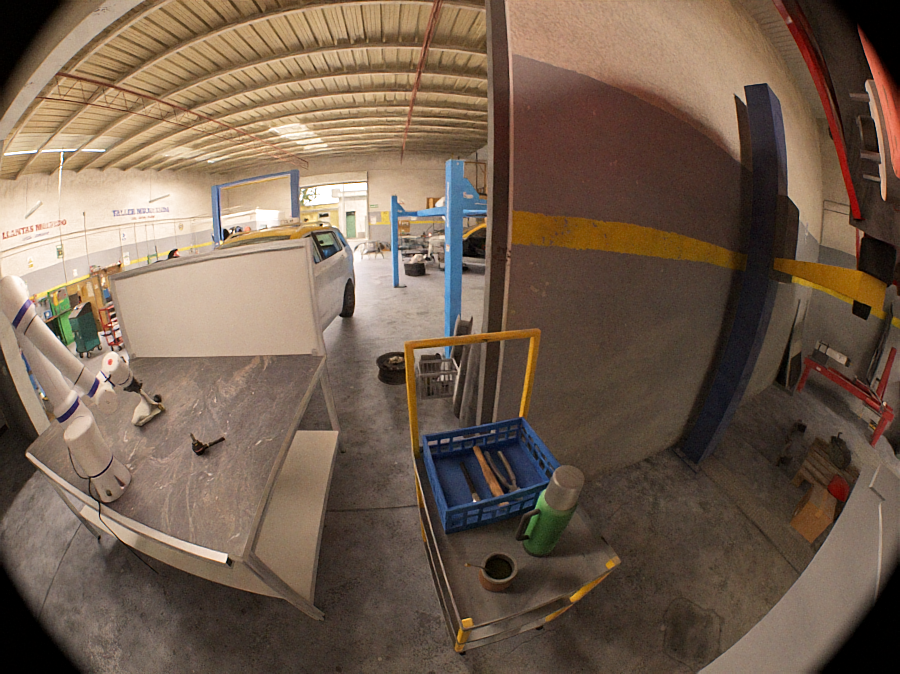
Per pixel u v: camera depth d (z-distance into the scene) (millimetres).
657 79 774
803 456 1097
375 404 2507
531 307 1060
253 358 1546
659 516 1235
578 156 878
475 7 2136
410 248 15792
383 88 5122
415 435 890
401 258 12057
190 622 457
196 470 691
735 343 1284
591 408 1342
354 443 2013
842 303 1433
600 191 942
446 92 5458
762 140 768
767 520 806
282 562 867
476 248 8996
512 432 1036
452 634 704
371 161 13600
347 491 1578
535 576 512
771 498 954
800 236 1467
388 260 11514
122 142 2879
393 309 5190
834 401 1470
